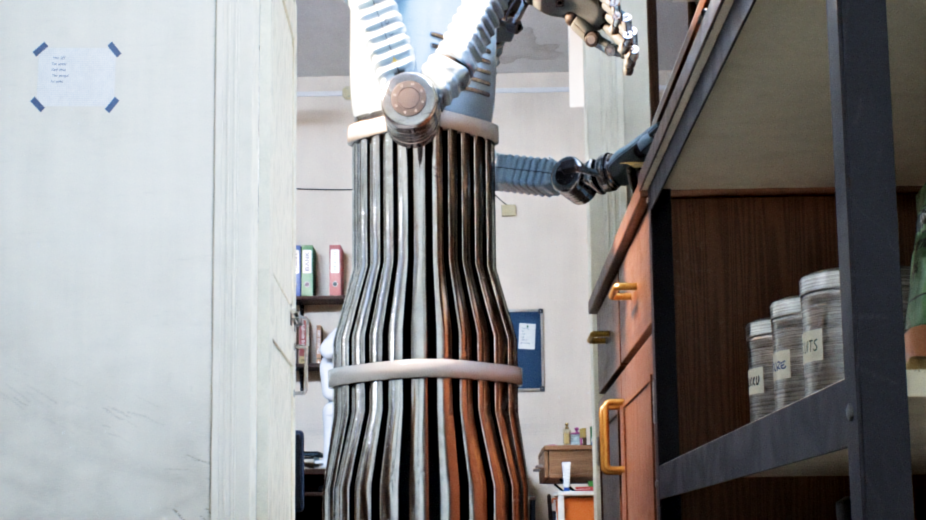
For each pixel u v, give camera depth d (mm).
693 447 2145
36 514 4254
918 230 1482
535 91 9302
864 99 991
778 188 2191
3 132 4416
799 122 1813
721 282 2178
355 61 2845
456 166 2778
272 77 4647
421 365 2648
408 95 2623
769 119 1798
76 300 4341
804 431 1122
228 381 4294
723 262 2183
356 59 2843
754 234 2188
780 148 1931
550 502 8663
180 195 4383
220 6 4450
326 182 9247
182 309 4334
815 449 1086
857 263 975
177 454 4274
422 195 2736
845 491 2133
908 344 1169
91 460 4274
